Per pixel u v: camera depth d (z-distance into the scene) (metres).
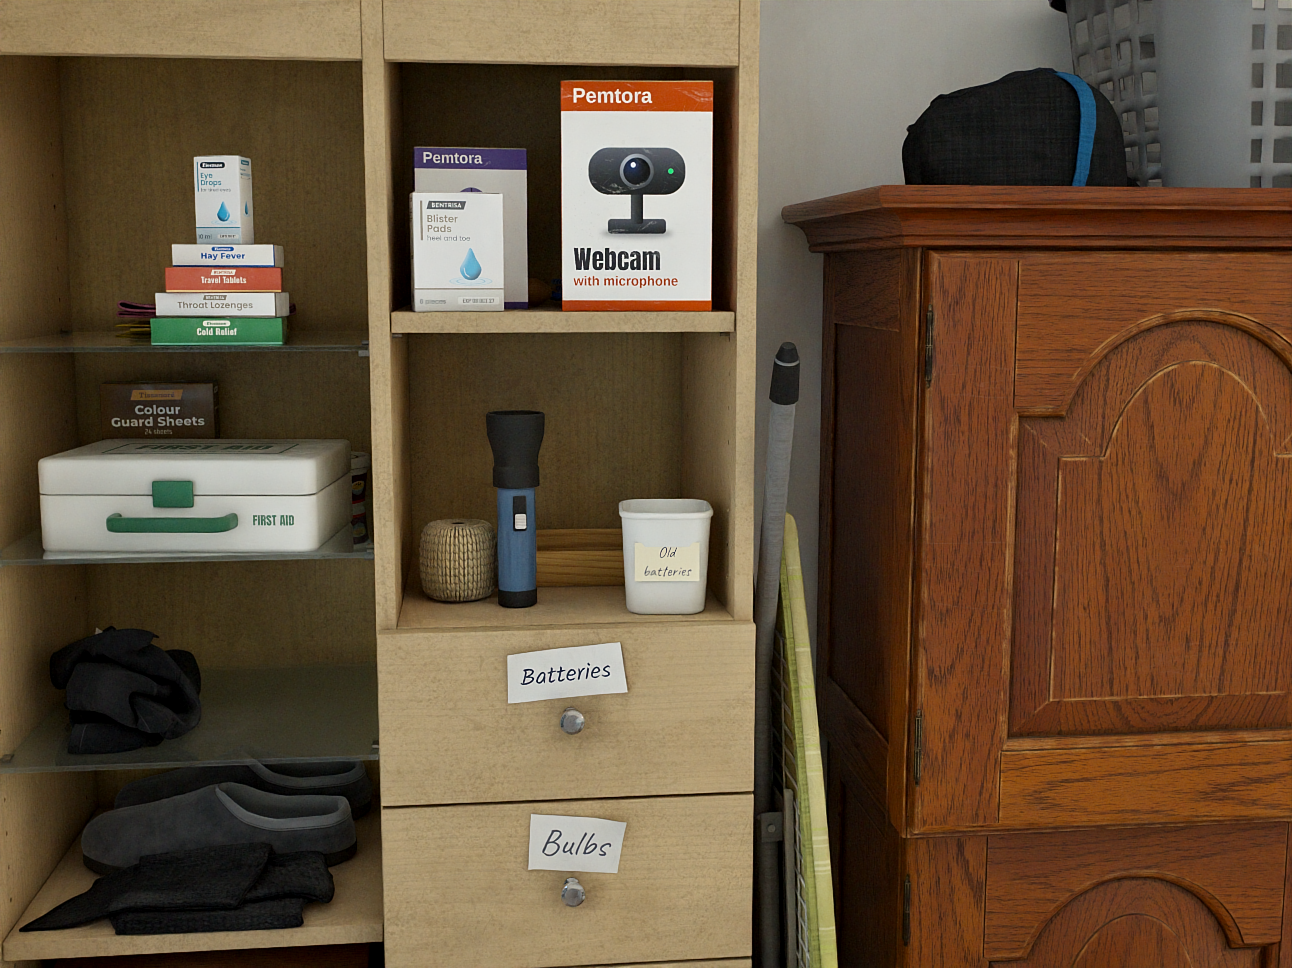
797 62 1.638
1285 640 1.383
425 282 1.283
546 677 1.309
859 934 1.636
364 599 1.651
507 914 1.337
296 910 1.341
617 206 1.295
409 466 1.612
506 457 1.360
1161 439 1.340
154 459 1.298
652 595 1.351
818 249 1.606
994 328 1.305
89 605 1.616
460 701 1.304
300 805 1.523
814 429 1.698
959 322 1.300
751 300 1.306
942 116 1.369
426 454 1.637
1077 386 1.326
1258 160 1.663
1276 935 1.490
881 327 1.432
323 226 1.590
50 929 1.332
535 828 1.327
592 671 1.313
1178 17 1.362
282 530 1.301
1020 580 1.353
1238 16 1.336
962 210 1.272
